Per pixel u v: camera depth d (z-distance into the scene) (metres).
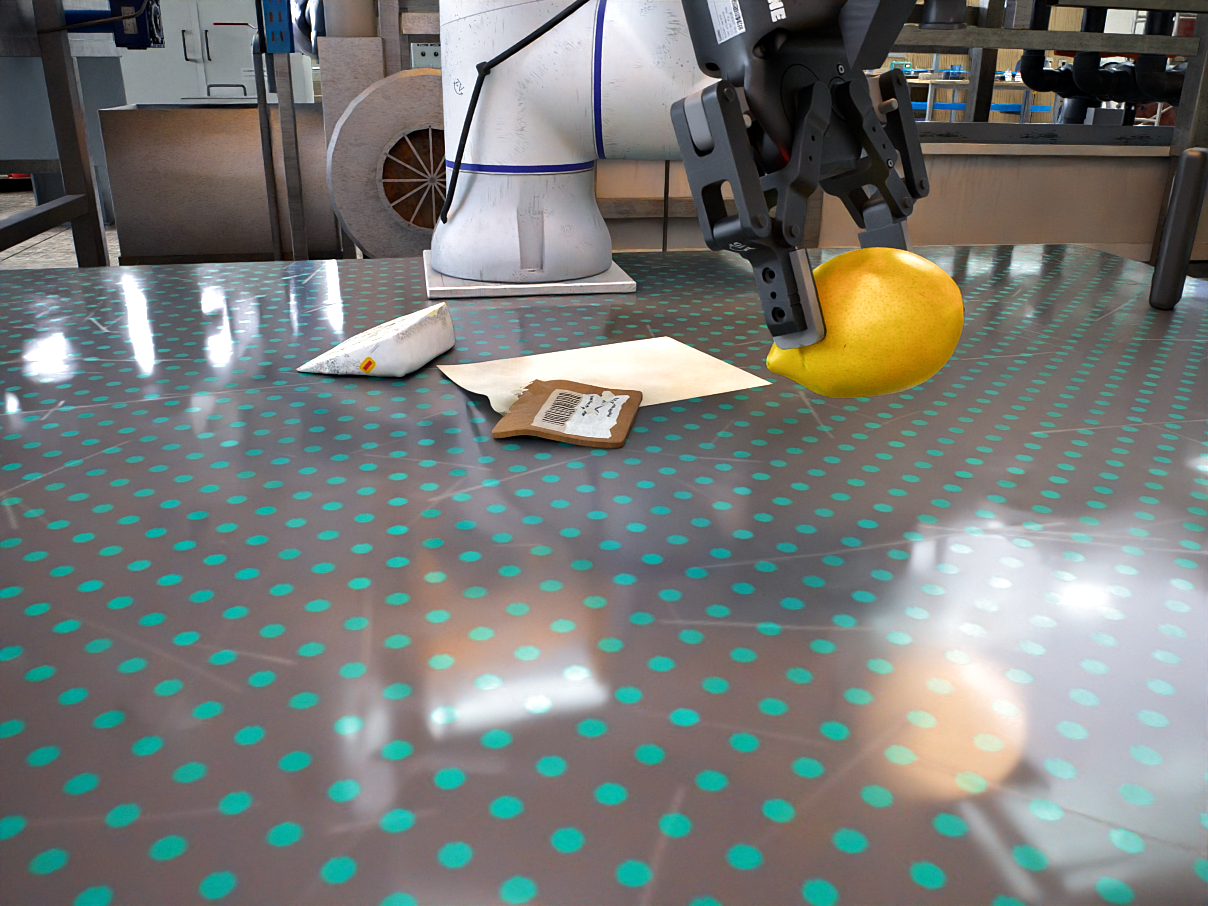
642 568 0.457
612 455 0.587
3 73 3.198
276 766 0.325
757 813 0.308
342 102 1.686
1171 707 0.361
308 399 0.675
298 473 0.555
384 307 0.927
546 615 0.417
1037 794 0.317
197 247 3.037
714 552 0.473
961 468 0.576
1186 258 0.947
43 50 2.534
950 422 0.650
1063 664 0.387
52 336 0.819
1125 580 0.452
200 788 0.314
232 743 0.336
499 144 0.949
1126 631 0.410
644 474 0.561
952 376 0.747
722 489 0.543
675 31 0.889
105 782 0.316
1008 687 0.373
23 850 0.287
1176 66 2.799
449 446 0.597
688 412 0.661
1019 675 0.380
